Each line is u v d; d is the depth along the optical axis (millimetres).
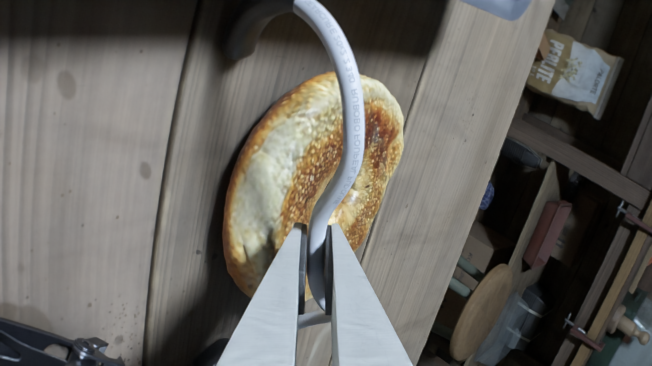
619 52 1785
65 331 175
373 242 323
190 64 163
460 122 330
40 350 161
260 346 122
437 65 276
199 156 188
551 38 1692
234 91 184
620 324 1543
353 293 146
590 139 1957
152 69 151
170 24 147
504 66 337
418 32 248
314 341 329
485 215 2248
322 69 213
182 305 222
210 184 200
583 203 1844
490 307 1548
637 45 1733
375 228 317
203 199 201
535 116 2072
